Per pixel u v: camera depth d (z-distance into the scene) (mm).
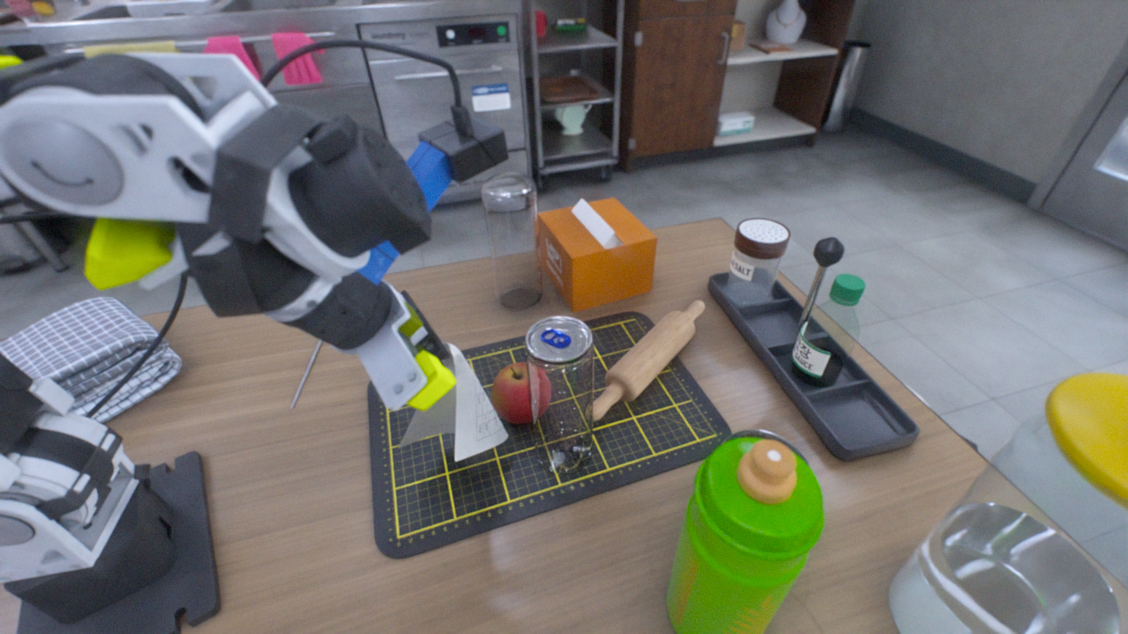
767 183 2717
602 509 467
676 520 458
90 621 391
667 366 606
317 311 294
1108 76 2110
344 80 2005
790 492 271
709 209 2497
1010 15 2410
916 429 505
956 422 1472
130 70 225
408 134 2206
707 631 344
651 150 2766
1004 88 2494
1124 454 236
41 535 335
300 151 280
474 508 467
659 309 694
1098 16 2107
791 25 2838
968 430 1449
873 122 3243
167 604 399
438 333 661
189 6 2094
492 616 399
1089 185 2255
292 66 1865
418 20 1964
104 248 234
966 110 2688
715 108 2725
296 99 1992
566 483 486
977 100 2625
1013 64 2437
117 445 377
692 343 641
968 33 2604
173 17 1734
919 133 2967
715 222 879
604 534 449
